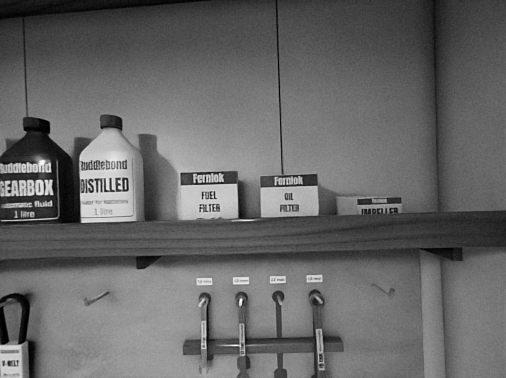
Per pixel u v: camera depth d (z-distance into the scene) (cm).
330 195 52.9
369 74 52.7
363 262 51.4
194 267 51.9
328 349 49.3
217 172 39.2
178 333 52.0
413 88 52.6
